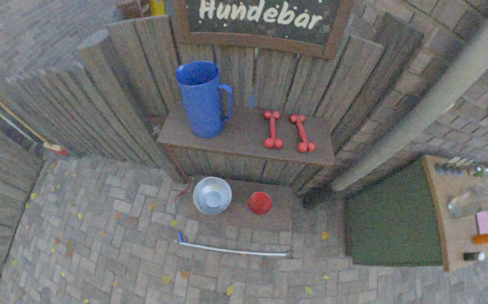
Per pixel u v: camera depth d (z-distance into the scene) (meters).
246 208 1.059
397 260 0.618
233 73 0.522
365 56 0.386
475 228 0.376
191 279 1.037
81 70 0.550
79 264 0.957
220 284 1.030
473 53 0.177
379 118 0.535
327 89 0.519
